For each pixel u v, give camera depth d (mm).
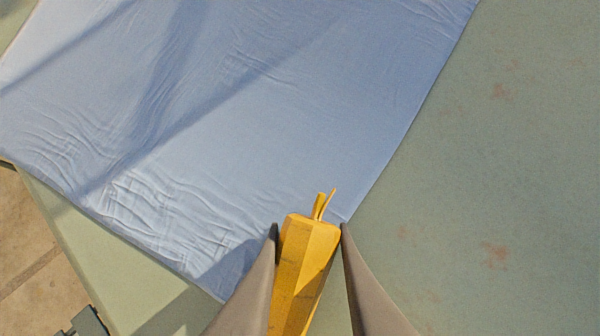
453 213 189
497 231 184
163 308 200
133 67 232
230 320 123
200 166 212
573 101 191
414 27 210
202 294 198
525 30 202
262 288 139
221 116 217
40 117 234
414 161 197
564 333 171
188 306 198
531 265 179
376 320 121
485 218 186
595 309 172
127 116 226
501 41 203
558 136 189
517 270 179
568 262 177
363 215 195
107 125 226
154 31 235
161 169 215
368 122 203
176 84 225
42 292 992
